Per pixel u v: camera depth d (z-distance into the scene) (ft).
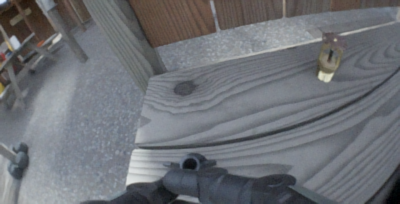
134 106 3.153
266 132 0.434
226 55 3.373
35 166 2.478
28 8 13.487
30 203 1.553
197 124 0.542
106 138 2.716
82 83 4.712
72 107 3.887
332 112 0.364
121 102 3.377
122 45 0.766
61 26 4.904
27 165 2.535
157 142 0.537
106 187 1.903
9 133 4.148
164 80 0.786
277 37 3.199
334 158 0.233
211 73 0.711
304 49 0.593
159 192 0.225
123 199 0.170
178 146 0.525
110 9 0.636
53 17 4.606
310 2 0.579
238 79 0.629
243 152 0.405
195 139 0.500
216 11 0.716
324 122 0.334
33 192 1.830
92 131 2.961
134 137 2.563
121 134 2.695
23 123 4.289
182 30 0.796
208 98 0.613
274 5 0.641
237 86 0.604
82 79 4.927
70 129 3.212
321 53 0.415
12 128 4.365
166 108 0.648
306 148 0.315
